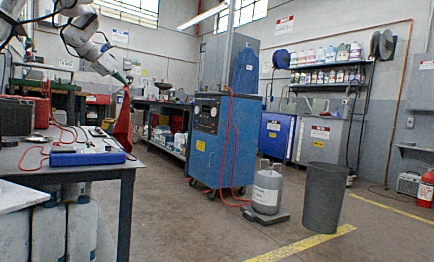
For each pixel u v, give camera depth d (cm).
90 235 100.3
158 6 737.5
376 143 356.4
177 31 766.1
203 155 235.0
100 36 655.5
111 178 92.2
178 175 296.1
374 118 359.4
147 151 411.5
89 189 183.7
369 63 361.6
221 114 213.6
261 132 457.7
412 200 287.5
